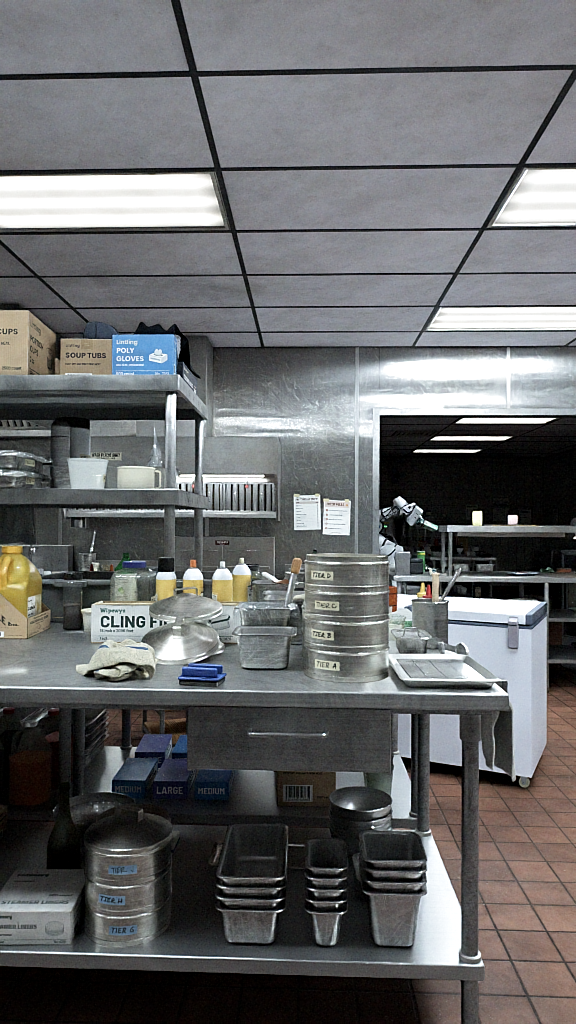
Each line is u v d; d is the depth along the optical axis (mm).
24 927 1756
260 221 3366
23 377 2601
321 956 1718
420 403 5709
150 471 2682
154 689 1683
